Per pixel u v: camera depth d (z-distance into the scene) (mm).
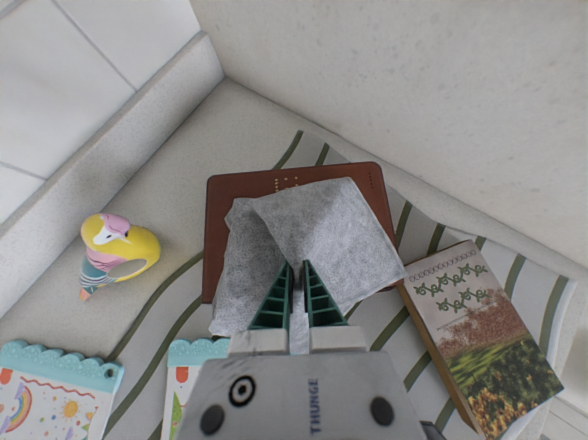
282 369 63
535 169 183
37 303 251
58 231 247
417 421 51
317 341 80
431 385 216
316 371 62
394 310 235
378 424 51
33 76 180
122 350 233
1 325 246
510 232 253
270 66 258
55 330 242
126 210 276
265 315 100
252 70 283
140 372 228
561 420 953
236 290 185
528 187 200
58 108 203
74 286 254
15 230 214
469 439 204
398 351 225
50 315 247
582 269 240
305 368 63
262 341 81
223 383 60
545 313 229
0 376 228
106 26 200
